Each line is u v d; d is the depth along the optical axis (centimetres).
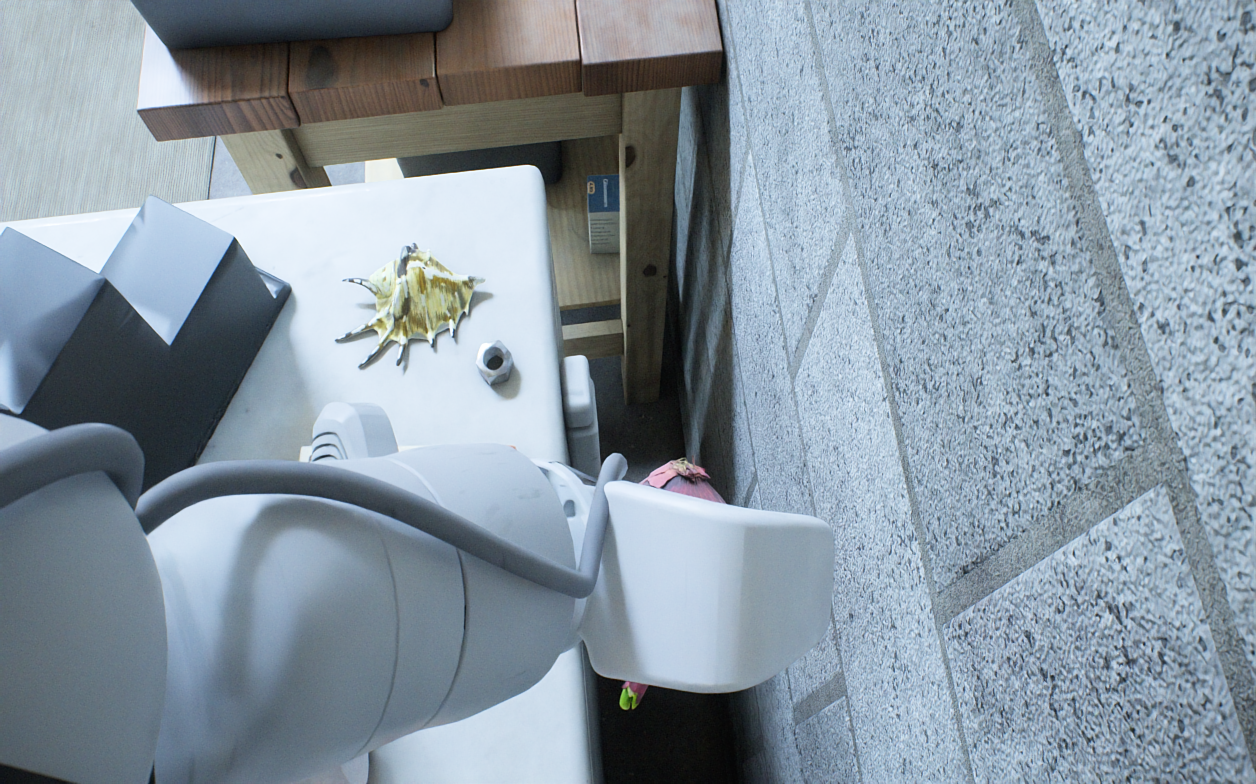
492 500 26.3
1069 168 32.2
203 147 191.9
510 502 26.9
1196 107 25.3
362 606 21.1
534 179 90.8
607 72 93.2
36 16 202.8
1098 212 30.6
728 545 27.9
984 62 37.7
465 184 90.1
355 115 93.8
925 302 46.4
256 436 80.5
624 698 44.1
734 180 96.6
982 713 43.5
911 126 46.1
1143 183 27.9
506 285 86.3
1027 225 35.3
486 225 88.6
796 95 68.1
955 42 40.2
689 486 40.8
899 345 50.7
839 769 73.0
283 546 20.3
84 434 14.8
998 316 38.5
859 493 60.9
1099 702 33.0
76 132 192.1
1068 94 31.6
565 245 157.9
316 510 21.3
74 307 61.0
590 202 147.7
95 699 14.0
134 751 14.6
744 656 28.1
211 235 74.2
